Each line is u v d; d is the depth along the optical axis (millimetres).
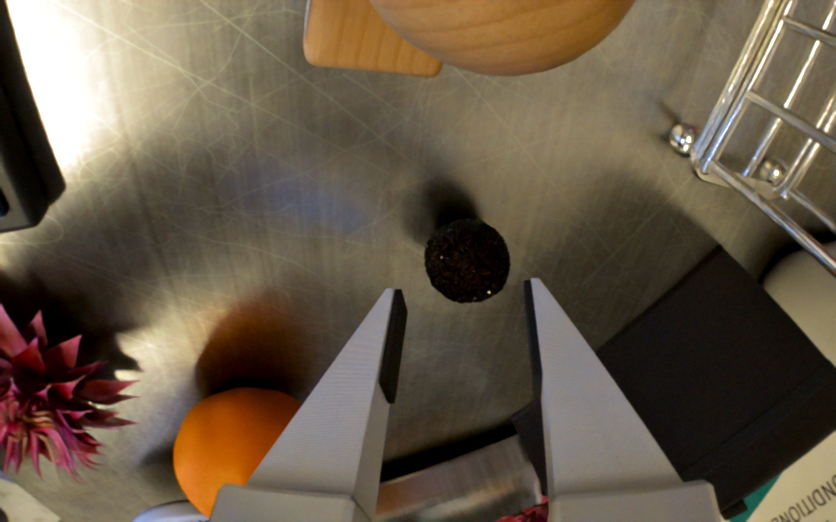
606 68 123
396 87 114
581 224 161
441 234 136
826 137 93
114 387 139
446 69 113
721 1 114
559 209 154
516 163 137
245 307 148
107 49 88
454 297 135
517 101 124
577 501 71
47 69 86
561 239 164
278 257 138
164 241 124
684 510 64
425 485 239
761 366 160
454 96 119
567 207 154
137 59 92
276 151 117
